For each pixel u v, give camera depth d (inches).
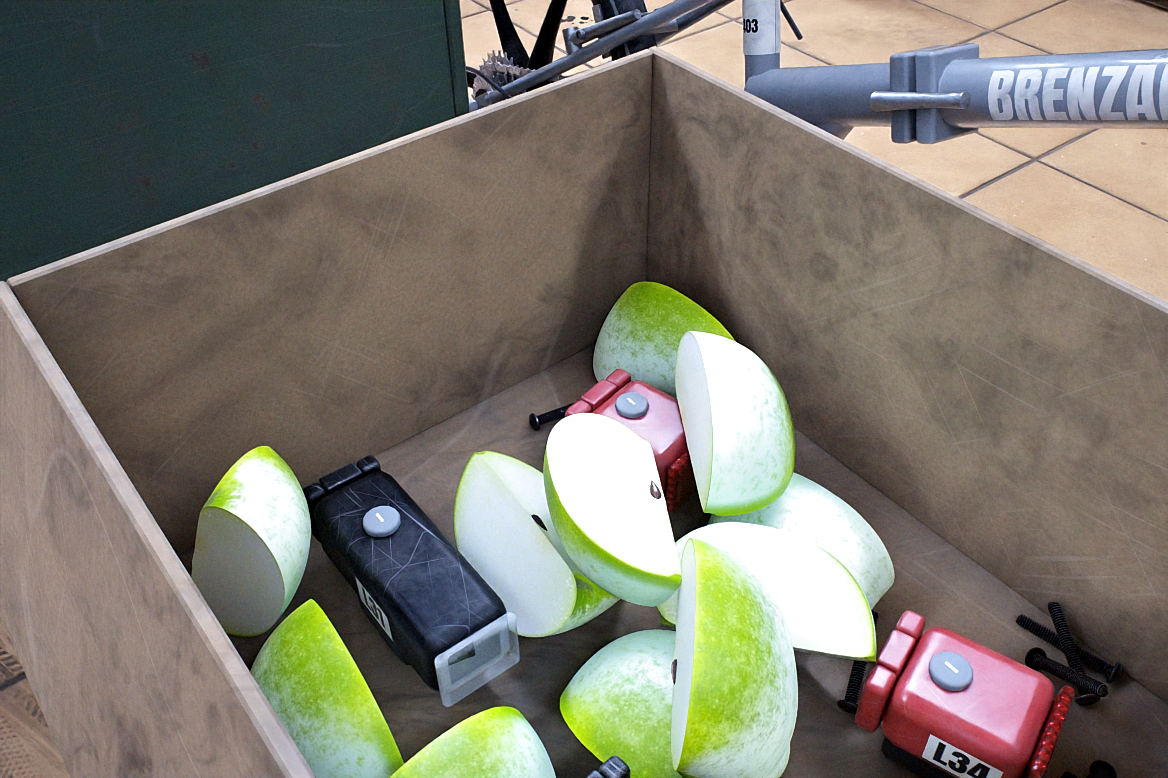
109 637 9.91
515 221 15.61
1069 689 11.60
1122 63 27.88
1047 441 12.72
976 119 31.65
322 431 15.43
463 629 12.24
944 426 14.00
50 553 11.12
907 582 14.42
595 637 13.85
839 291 14.52
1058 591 13.61
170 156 26.54
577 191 16.08
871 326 14.31
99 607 10.02
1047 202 60.89
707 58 75.81
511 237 15.73
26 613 12.32
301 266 13.68
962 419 13.69
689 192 16.28
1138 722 12.80
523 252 16.05
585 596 13.07
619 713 11.65
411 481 15.99
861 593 11.96
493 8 50.83
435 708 13.11
